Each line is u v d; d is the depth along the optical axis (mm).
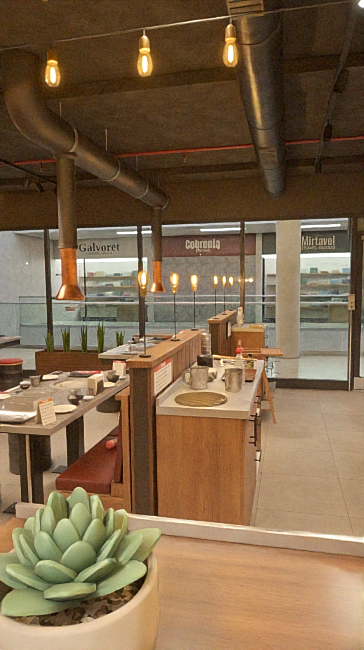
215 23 2560
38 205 7132
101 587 200
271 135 3387
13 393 3382
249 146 4713
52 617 206
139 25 2571
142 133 4440
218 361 3650
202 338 3246
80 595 190
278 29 2060
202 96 3346
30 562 207
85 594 192
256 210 6421
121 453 2484
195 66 3069
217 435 2353
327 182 6182
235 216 6492
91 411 5510
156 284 5973
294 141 4607
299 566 326
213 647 255
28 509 394
